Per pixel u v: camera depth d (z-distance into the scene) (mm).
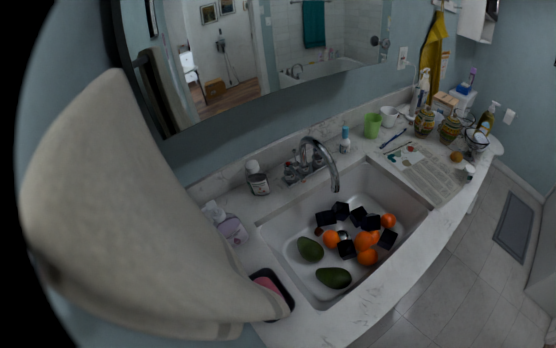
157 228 97
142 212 87
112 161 71
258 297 198
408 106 988
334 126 752
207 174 521
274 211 544
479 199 1517
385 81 831
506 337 549
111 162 69
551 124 1055
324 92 650
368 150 727
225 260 246
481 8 782
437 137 791
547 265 664
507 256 1053
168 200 150
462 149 733
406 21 690
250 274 401
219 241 265
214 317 93
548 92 976
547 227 978
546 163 1215
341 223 690
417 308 931
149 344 55
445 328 784
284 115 599
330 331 310
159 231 98
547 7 535
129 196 79
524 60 1076
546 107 1054
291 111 608
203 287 106
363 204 749
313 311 345
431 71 969
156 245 83
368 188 762
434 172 640
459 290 964
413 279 388
